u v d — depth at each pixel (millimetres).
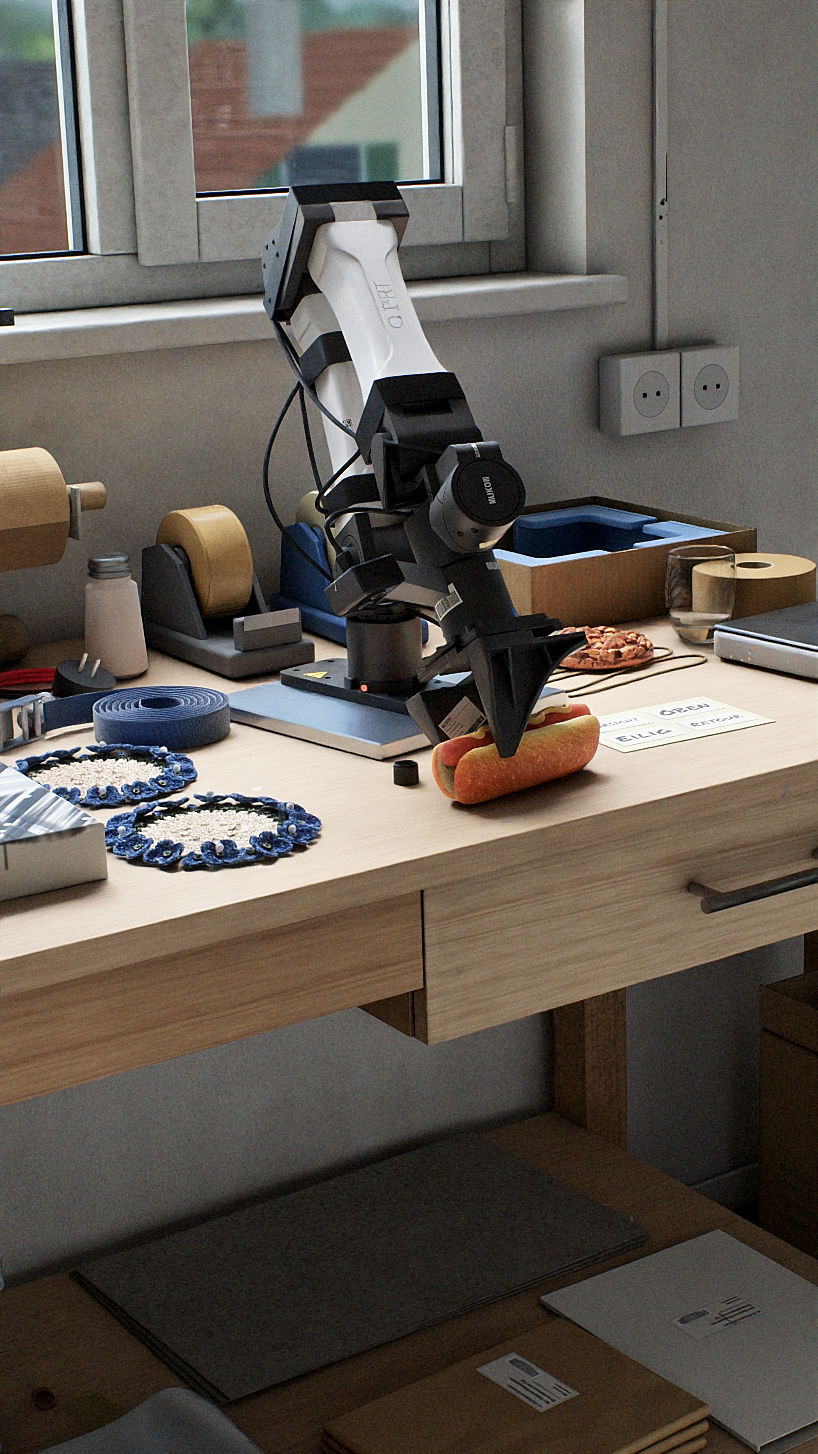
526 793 1659
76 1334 2174
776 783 1699
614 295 2426
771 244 2585
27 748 1817
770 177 2564
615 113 2427
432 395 1727
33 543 1987
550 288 2378
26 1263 2316
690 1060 2783
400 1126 2551
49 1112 2294
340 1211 2378
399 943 1584
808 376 2658
